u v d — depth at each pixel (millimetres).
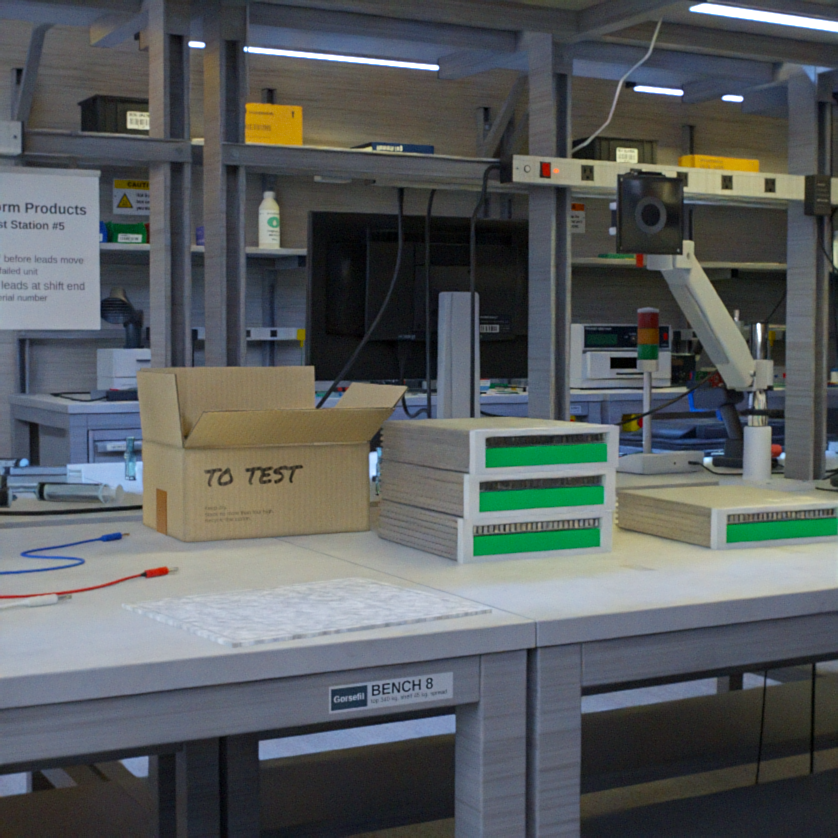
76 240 2058
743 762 2939
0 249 2009
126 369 4604
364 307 2578
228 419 1845
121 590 1541
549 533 1784
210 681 1230
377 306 2584
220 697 1242
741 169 5825
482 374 2730
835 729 2991
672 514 1930
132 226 4740
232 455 1919
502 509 1756
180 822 2147
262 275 5154
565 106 2441
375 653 1303
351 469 1995
